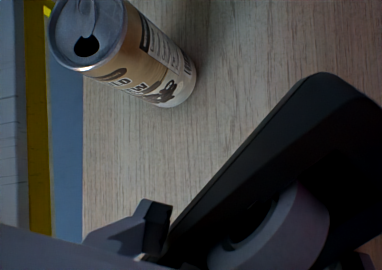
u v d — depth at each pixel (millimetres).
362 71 273
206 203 156
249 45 304
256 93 298
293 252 128
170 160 317
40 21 410
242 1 310
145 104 331
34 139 378
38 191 374
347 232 140
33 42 395
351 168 134
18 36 372
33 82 387
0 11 375
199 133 311
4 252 106
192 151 311
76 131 929
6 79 363
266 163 137
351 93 122
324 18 286
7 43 368
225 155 301
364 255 150
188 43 322
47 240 114
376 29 272
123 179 330
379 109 118
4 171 352
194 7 324
